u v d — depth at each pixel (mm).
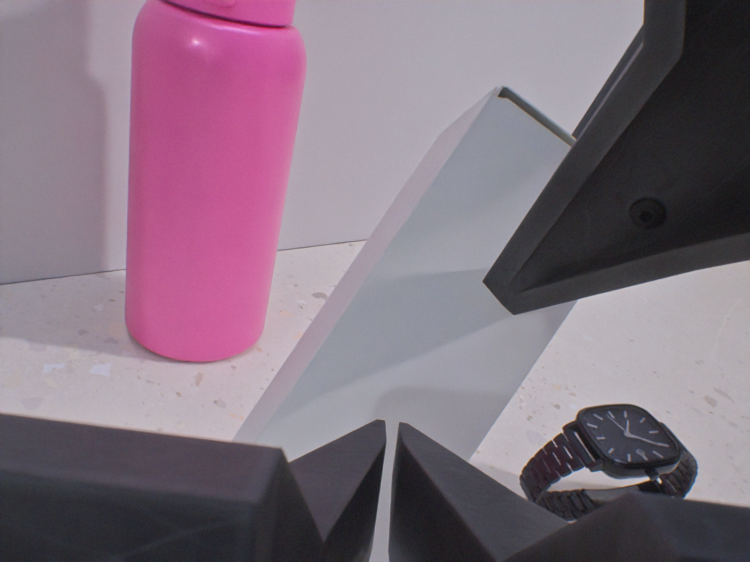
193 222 269
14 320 310
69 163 320
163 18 236
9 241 323
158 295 291
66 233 339
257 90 247
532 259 123
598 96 171
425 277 129
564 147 130
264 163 268
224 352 314
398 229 128
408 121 451
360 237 486
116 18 298
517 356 133
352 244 479
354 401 129
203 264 281
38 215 325
